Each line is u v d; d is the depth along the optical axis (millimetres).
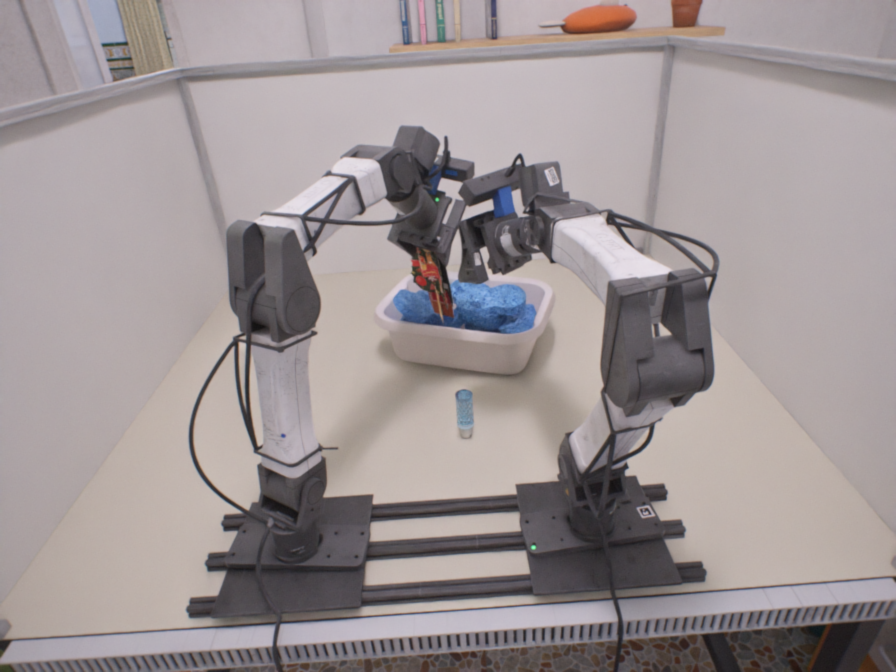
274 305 636
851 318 870
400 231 936
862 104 815
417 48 1590
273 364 672
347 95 1493
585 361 1243
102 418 1048
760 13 1775
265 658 737
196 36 2728
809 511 854
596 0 1745
